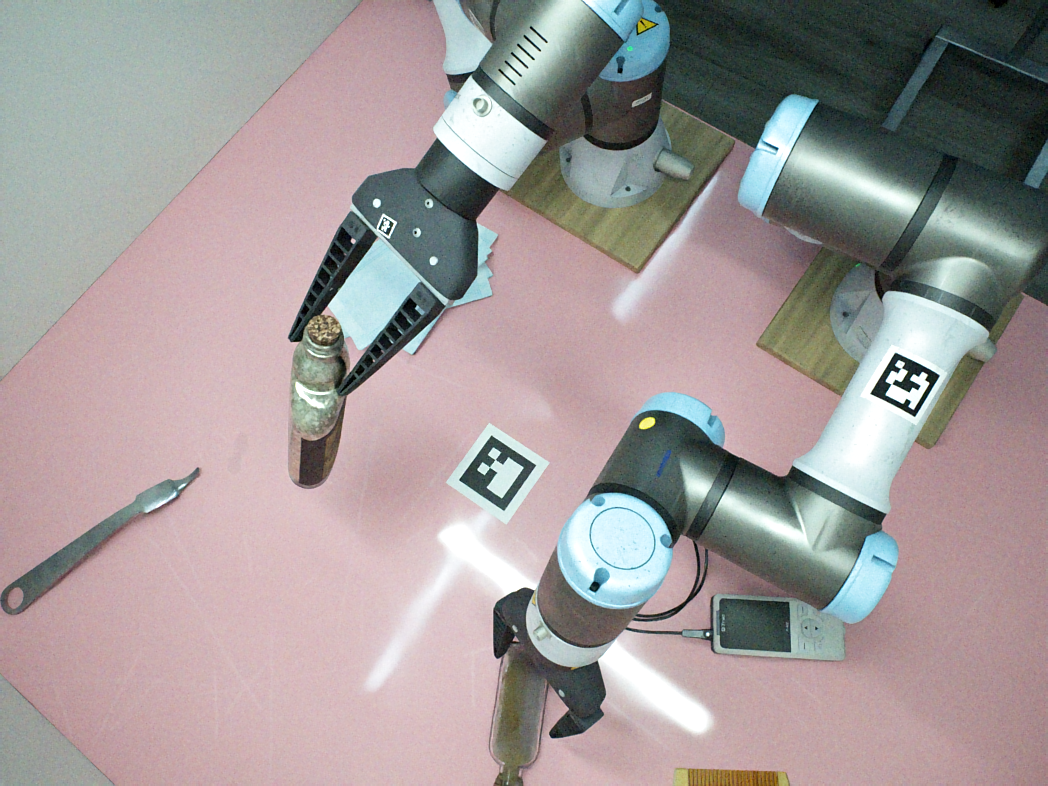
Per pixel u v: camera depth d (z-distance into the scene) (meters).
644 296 0.875
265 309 0.901
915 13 2.062
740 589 0.769
